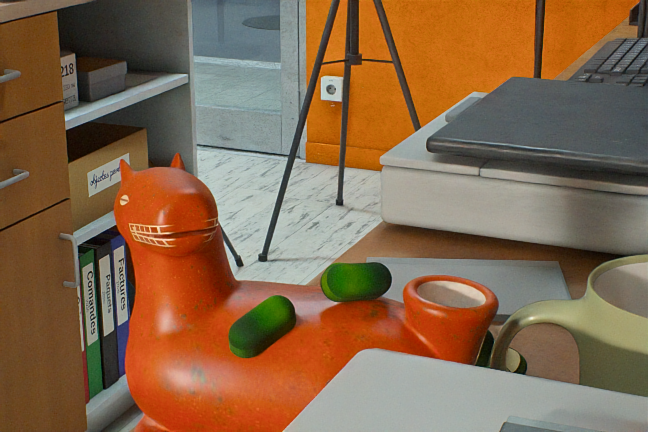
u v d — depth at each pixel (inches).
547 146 38.02
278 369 22.57
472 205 39.15
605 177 37.59
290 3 172.22
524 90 45.83
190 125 104.03
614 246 37.59
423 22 163.58
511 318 24.35
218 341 22.94
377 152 171.81
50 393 87.91
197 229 22.43
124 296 99.41
